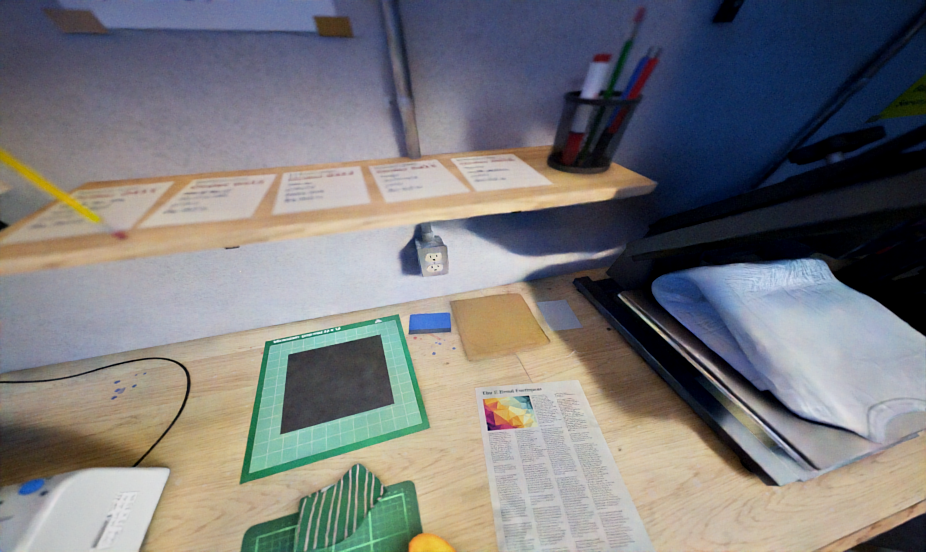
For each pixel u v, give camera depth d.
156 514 0.414
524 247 0.681
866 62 0.482
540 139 0.451
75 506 0.330
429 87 0.353
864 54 0.468
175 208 0.288
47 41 0.250
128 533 0.372
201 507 0.420
